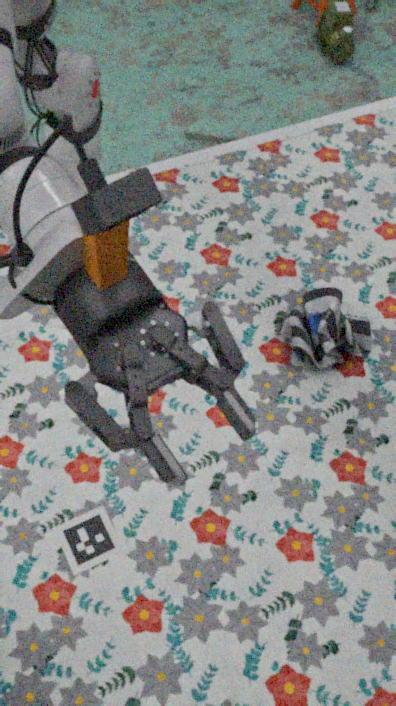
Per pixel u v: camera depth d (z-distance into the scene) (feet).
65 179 1.864
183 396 3.739
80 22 9.672
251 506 3.419
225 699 2.949
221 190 4.598
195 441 3.597
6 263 1.667
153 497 3.423
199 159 4.766
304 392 3.785
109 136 8.423
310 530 3.366
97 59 9.235
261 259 4.288
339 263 4.298
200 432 3.627
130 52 9.349
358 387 3.817
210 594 3.182
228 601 3.169
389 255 4.351
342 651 3.073
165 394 3.741
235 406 1.775
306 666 3.033
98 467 3.496
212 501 3.425
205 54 9.397
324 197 4.604
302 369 3.865
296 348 3.839
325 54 9.514
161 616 3.121
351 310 4.103
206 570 3.240
